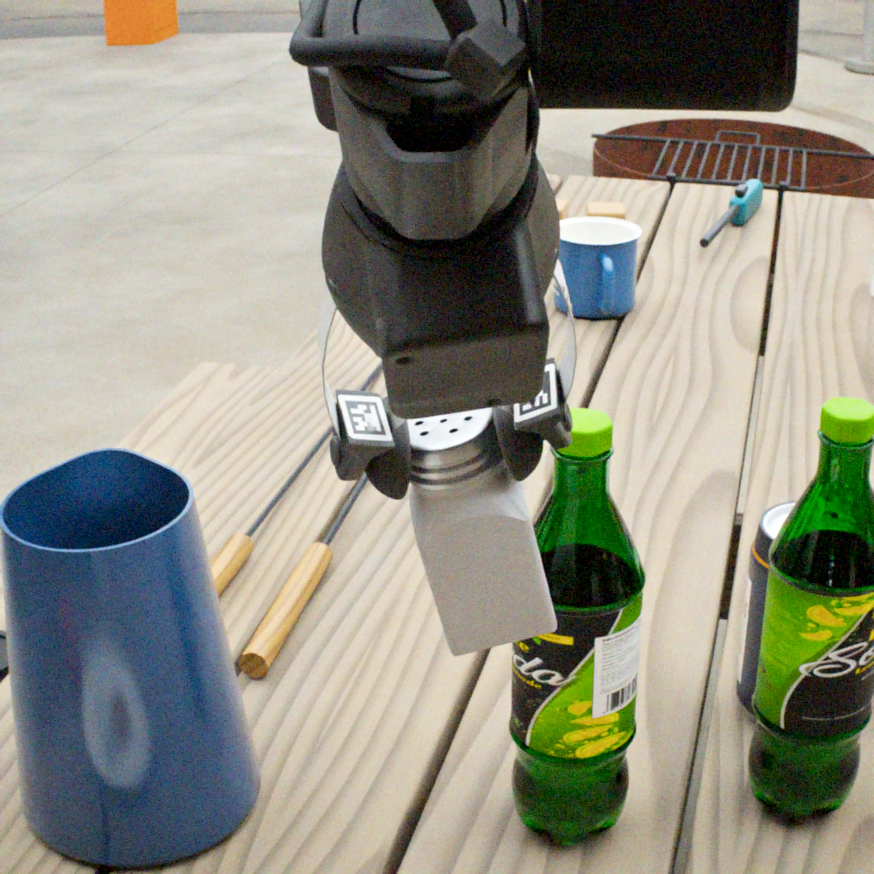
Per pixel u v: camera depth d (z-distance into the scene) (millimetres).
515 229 351
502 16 292
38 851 721
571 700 672
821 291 1476
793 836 723
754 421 2976
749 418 1235
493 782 775
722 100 281
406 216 311
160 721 684
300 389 1265
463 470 550
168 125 5582
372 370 1300
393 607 941
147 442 1903
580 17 272
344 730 821
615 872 705
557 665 666
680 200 1782
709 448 1144
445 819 748
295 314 3591
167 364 3317
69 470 733
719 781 768
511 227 351
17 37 7988
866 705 697
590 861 714
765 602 703
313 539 1025
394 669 876
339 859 719
